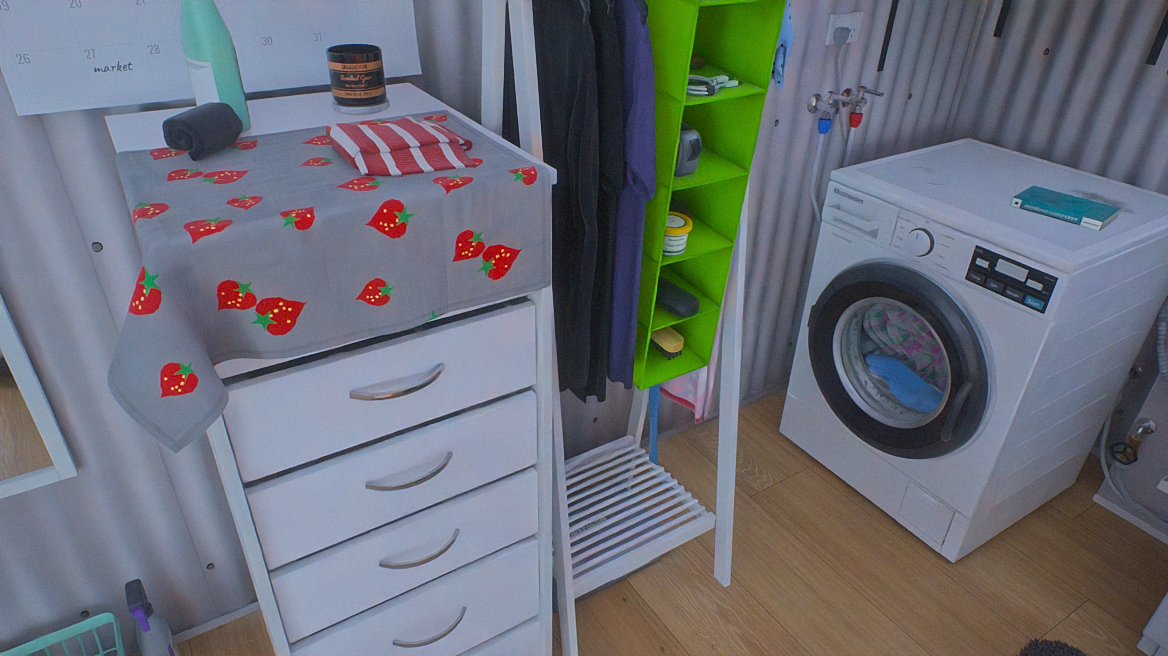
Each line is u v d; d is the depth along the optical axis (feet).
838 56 6.200
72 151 3.751
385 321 2.984
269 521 3.271
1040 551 6.312
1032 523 6.583
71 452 4.420
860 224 5.797
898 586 5.960
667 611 5.702
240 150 3.255
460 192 2.945
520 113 3.681
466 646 4.438
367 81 3.716
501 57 3.650
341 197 2.821
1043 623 5.704
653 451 5.932
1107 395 6.232
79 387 4.259
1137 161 6.462
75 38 3.497
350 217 2.744
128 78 3.666
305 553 3.460
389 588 3.864
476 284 3.183
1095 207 5.269
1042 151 7.107
